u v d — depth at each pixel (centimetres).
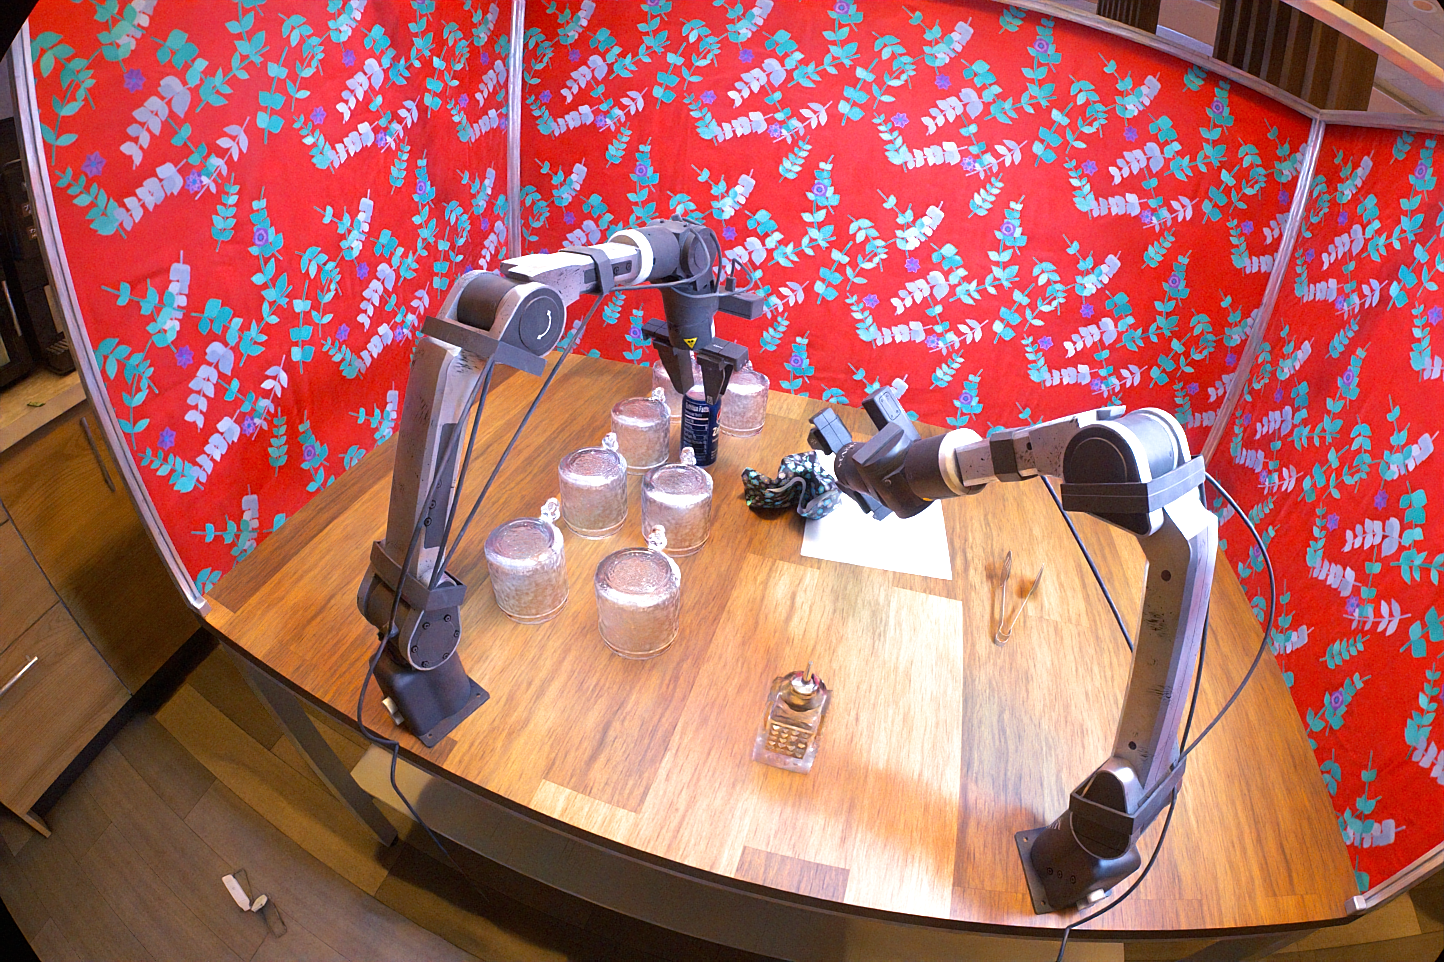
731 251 107.5
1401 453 46.5
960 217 93.1
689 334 71.2
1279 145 65.6
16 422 63.2
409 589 44.9
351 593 65.1
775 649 66.6
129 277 40.9
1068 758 54.8
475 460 91.7
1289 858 40.0
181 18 34.0
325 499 79.2
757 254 106.6
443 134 85.2
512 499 84.4
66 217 31.1
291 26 48.3
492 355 41.9
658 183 103.5
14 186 55.0
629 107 96.4
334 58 57.3
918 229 96.4
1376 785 38.3
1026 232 90.9
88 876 65.3
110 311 39.6
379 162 73.9
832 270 104.6
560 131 101.6
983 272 97.0
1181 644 31.7
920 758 55.4
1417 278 43.1
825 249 102.9
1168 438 34.4
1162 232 82.4
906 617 72.2
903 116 86.4
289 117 54.8
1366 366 54.3
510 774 49.9
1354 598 51.7
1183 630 31.5
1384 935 69.5
